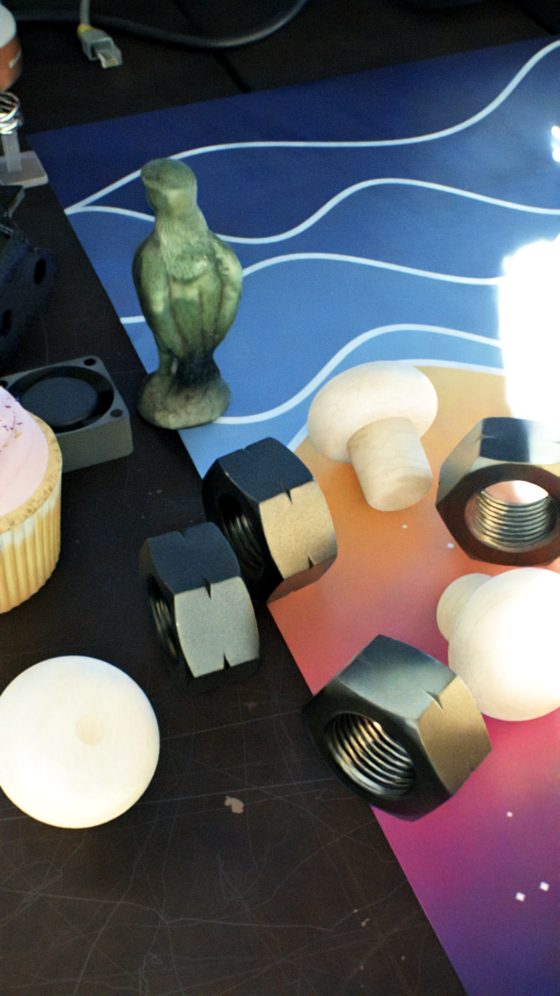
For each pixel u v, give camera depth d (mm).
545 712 347
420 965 308
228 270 412
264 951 311
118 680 319
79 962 310
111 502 416
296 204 531
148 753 317
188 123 577
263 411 444
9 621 383
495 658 334
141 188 541
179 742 353
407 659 321
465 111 581
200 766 347
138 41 634
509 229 517
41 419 422
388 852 329
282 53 623
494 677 336
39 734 306
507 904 318
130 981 307
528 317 478
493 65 610
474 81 600
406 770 334
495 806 337
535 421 380
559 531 382
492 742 350
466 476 374
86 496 418
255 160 555
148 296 401
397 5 657
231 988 305
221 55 626
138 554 401
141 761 315
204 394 437
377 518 408
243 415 443
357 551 399
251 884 323
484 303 484
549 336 470
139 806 339
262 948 312
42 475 375
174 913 318
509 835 331
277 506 361
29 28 645
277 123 576
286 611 383
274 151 560
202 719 358
